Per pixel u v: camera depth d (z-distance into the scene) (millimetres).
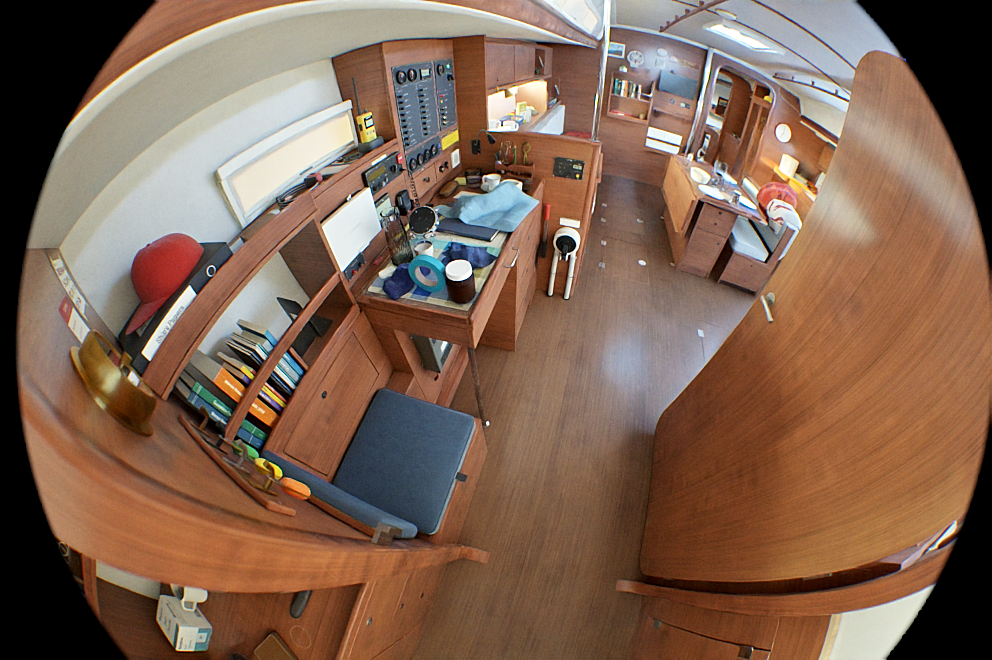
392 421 1027
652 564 944
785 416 527
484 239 1082
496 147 1385
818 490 338
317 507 479
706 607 524
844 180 309
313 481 535
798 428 467
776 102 1755
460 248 1047
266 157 605
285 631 317
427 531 812
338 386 885
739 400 766
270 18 82
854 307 330
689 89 2185
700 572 628
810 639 152
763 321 705
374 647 454
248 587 112
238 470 284
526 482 1347
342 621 364
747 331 792
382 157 890
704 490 812
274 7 73
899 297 194
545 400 1607
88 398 58
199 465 202
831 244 399
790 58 730
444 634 903
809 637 159
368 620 426
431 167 1227
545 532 1202
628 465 1377
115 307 268
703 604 545
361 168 810
